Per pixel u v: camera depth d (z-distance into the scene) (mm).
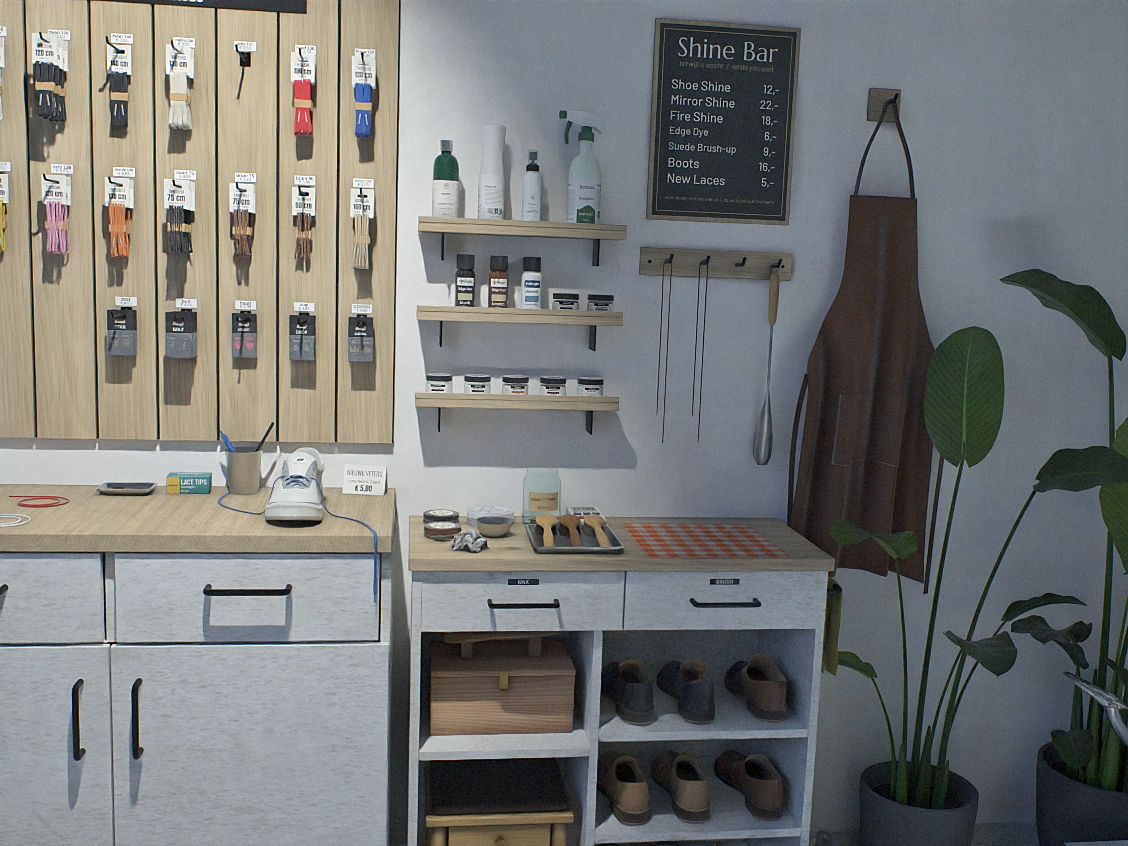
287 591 2008
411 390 2459
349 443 2457
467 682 2273
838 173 2520
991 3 2512
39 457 2372
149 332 2346
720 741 2668
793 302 2549
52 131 2265
